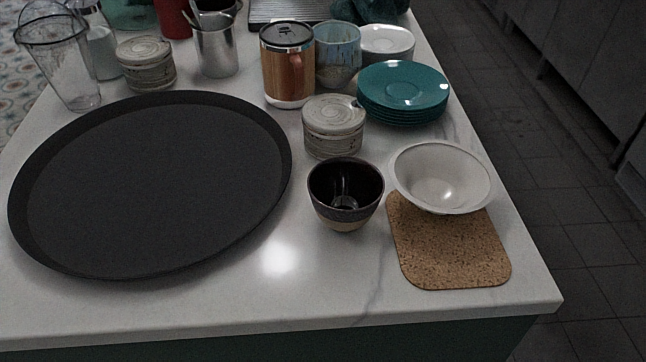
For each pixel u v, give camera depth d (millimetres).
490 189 507
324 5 949
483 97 2363
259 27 891
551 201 1816
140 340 453
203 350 488
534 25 2459
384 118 652
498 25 2990
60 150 626
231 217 538
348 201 546
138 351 478
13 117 2212
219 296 464
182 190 570
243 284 475
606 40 1907
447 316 467
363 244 514
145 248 503
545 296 466
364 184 531
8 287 470
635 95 1762
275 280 478
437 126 678
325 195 538
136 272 480
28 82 2446
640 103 1739
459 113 702
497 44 2795
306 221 539
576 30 2103
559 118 2230
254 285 474
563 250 1637
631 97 1783
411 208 551
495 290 471
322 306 456
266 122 659
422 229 527
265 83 692
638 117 1752
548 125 2188
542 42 2389
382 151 634
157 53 702
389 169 526
